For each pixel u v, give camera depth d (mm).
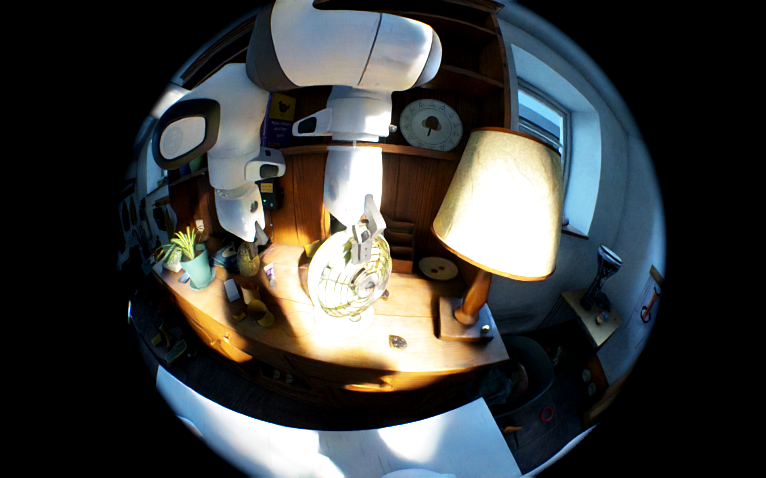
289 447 130
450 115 474
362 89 152
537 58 265
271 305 416
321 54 71
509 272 212
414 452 169
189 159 92
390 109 193
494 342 365
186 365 441
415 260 703
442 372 316
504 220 207
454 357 338
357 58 83
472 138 245
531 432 366
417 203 635
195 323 448
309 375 432
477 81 304
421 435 210
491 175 213
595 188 558
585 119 438
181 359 443
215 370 609
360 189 214
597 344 373
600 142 387
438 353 350
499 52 220
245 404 513
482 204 226
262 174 205
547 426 333
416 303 497
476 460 117
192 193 592
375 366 315
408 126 496
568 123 617
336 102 164
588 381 432
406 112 474
